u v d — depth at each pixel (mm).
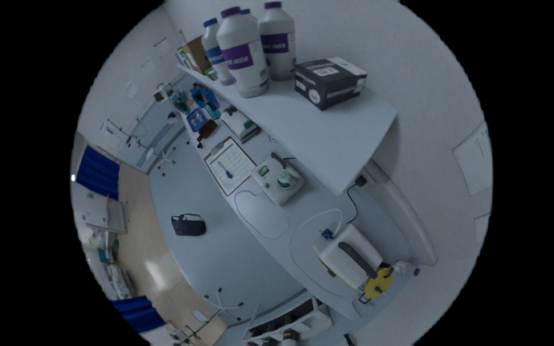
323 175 164
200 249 1372
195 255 1346
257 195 616
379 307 297
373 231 502
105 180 1203
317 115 195
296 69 170
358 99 205
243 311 1052
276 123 196
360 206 550
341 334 275
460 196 92
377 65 151
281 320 639
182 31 427
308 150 176
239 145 717
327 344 241
